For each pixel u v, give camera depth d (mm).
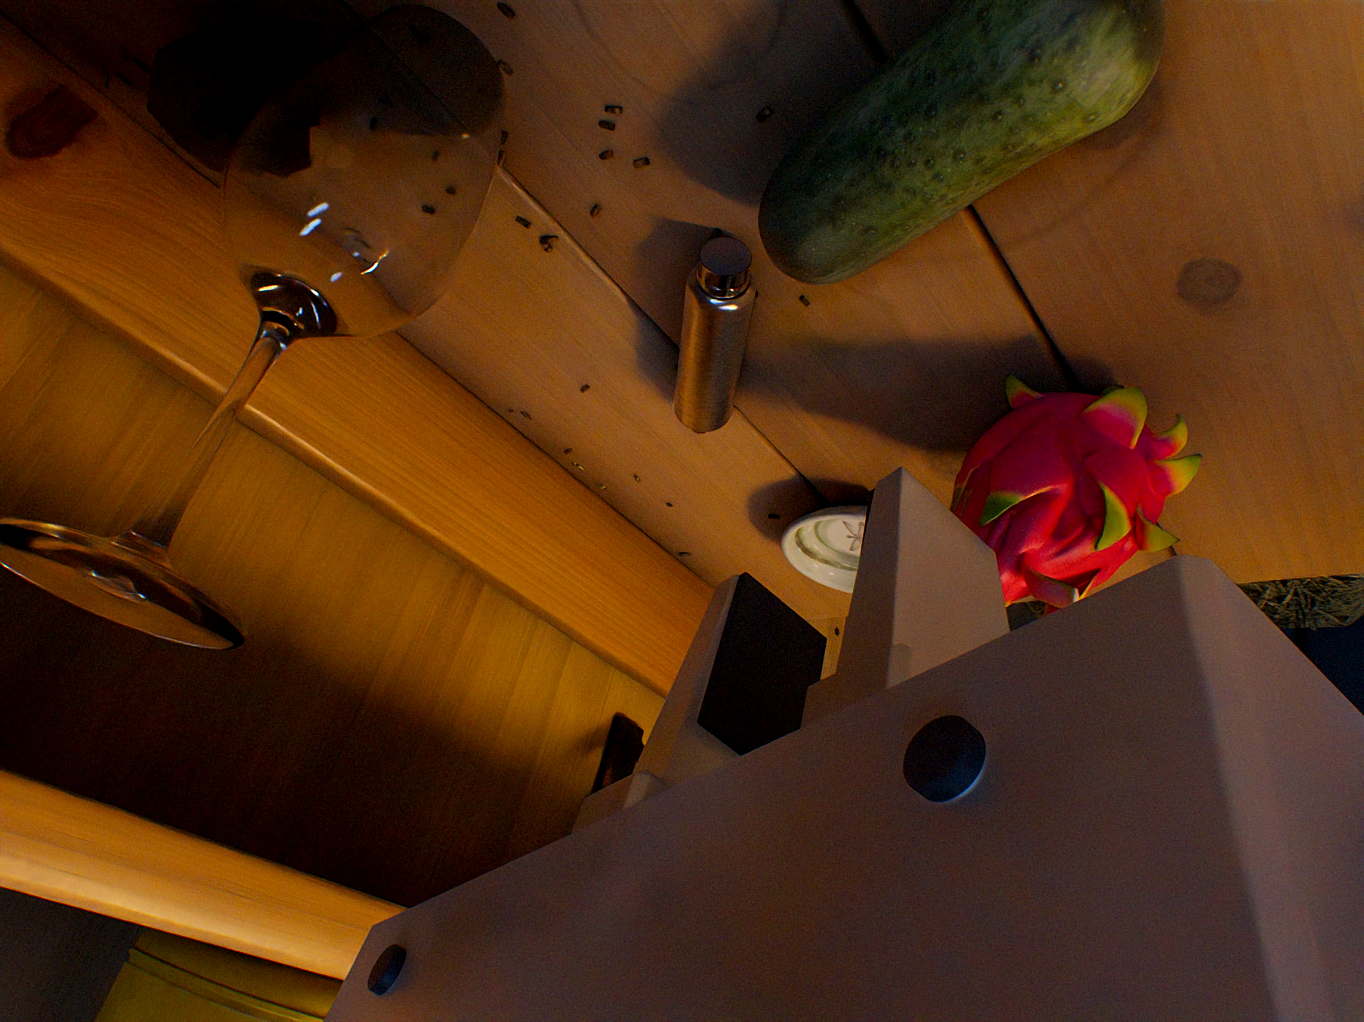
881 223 300
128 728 398
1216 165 307
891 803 66
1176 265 344
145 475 419
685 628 653
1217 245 333
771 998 63
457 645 531
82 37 388
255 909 236
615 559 610
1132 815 50
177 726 413
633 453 555
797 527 532
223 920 230
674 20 313
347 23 348
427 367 520
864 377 442
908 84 271
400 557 512
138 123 421
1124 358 390
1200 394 396
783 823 75
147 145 422
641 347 467
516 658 562
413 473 502
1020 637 67
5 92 381
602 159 370
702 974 70
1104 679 58
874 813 67
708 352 410
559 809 569
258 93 345
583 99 349
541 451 575
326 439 467
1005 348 402
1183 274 347
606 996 78
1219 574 59
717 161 357
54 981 365
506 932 101
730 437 515
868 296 397
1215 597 57
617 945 82
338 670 474
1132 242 341
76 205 395
